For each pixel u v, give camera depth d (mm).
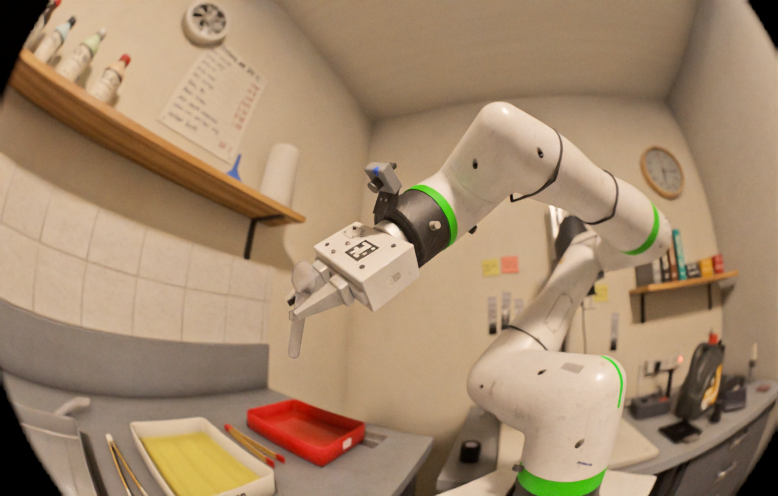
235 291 710
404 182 1445
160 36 364
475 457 511
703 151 652
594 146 1068
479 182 313
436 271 1234
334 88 1252
